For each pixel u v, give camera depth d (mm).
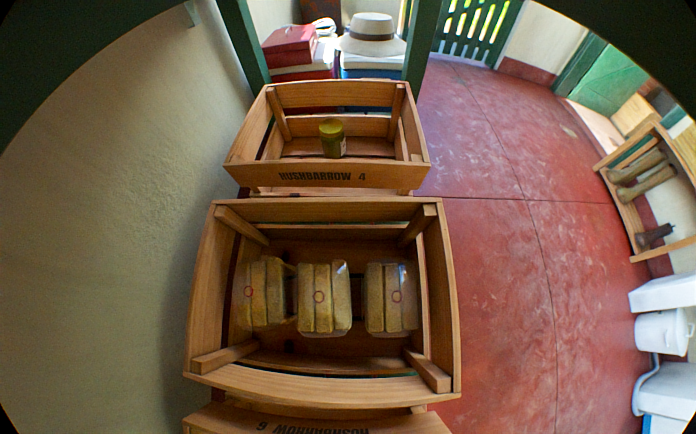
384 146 618
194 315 229
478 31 1004
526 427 337
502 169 788
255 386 200
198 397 284
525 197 723
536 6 683
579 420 286
